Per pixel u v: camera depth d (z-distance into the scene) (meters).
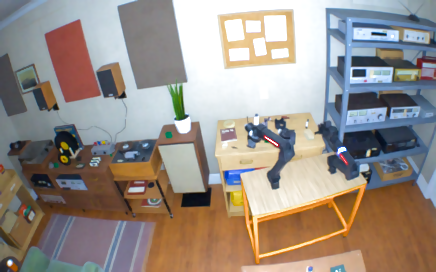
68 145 2.385
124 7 1.843
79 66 2.135
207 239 2.289
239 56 2.101
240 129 2.272
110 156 2.383
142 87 2.253
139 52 2.069
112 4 1.863
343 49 2.012
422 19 1.615
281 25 1.934
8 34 1.920
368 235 1.976
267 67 2.159
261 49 2.057
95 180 2.235
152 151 2.299
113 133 2.606
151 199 2.650
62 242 2.290
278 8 1.869
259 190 1.761
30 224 2.398
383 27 1.541
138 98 2.368
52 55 2.059
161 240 2.322
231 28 1.971
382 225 2.017
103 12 1.899
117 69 2.106
